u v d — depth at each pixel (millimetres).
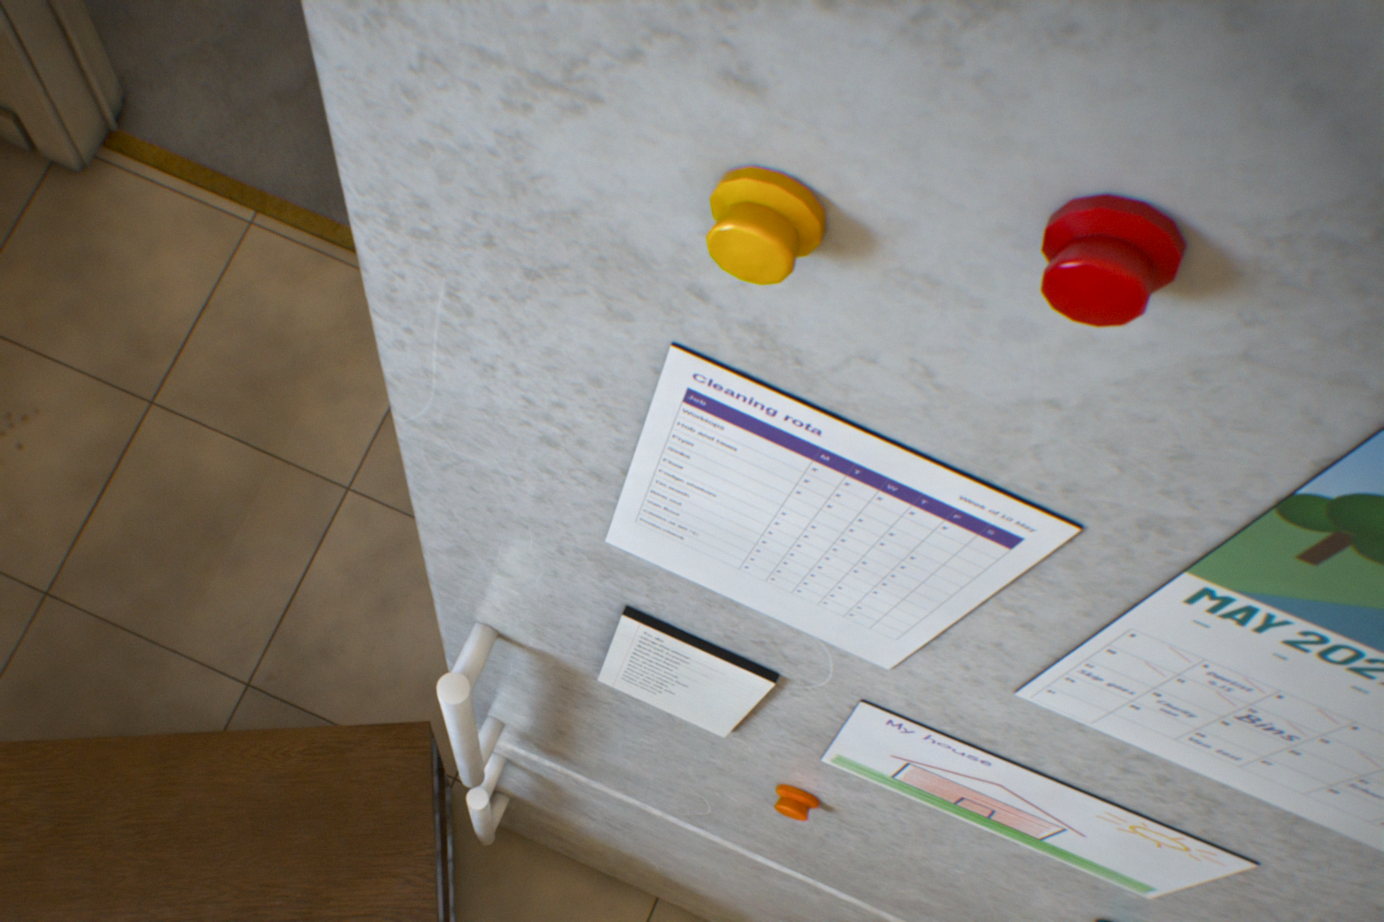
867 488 500
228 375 2131
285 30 2257
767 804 1068
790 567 600
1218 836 690
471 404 591
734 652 752
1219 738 571
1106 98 292
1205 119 286
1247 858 701
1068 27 279
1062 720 635
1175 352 359
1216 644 495
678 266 422
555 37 349
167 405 2120
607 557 698
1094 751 654
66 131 2118
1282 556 423
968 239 353
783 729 852
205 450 2105
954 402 426
